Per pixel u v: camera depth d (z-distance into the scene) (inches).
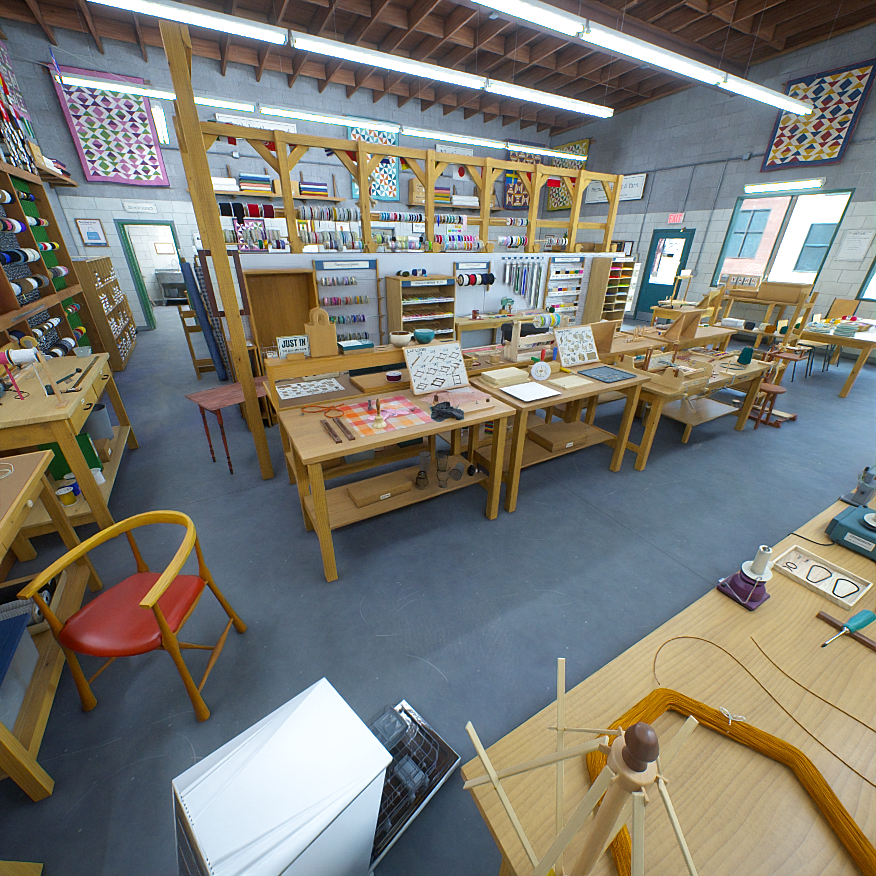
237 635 77.08
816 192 267.18
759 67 278.41
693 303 287.42
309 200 348.63
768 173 286.48
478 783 22.80
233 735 61.56
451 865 49.01
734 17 230.61
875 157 241.65
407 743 58.40
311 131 329.50
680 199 340.25
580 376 118.69
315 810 34.78
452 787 56.01
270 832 32.89
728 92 288.65
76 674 61.43
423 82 312.95
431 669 71.40
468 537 103.37
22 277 149.57
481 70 288.06
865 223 250.99
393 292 171.90
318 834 33.46
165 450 143.81
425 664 72.23
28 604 70.74
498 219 209.56
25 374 109.13
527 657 73.67
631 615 82.25
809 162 264.53
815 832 27.60
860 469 137.16
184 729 62.24
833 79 246.47
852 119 243.36
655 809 28.62
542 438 124.04
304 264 157.29
